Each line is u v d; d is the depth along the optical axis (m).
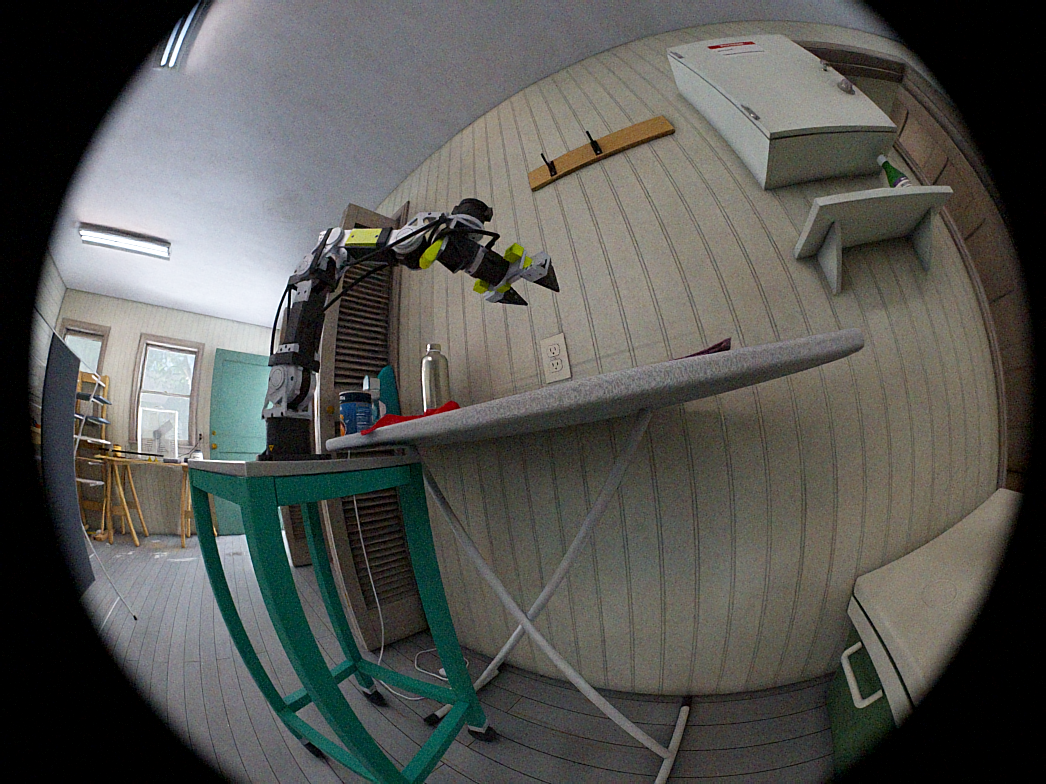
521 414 0.297
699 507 0.498
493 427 0.341
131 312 0.828
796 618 0.307
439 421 0.363
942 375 0.168
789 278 0.429
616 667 0.507
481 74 0.839
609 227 0.669
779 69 0.225
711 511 0.482
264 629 0.560
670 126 0.562
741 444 0.470
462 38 0.618
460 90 0.911
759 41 0.223
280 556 0.189
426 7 0.409
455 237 0.417
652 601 0.508
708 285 0.532
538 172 0.797
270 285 1.911
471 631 0.776
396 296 1.152
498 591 0.452
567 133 0.776
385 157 1.206
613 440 0.618
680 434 0.541
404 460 0.458
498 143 0.963
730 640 0.381
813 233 0.321
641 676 0.465
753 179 0.461
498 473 0.775
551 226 0.767
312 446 1.729
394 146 1.152
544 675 0.607
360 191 1.389
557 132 0.800
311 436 1.742
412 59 0.667
